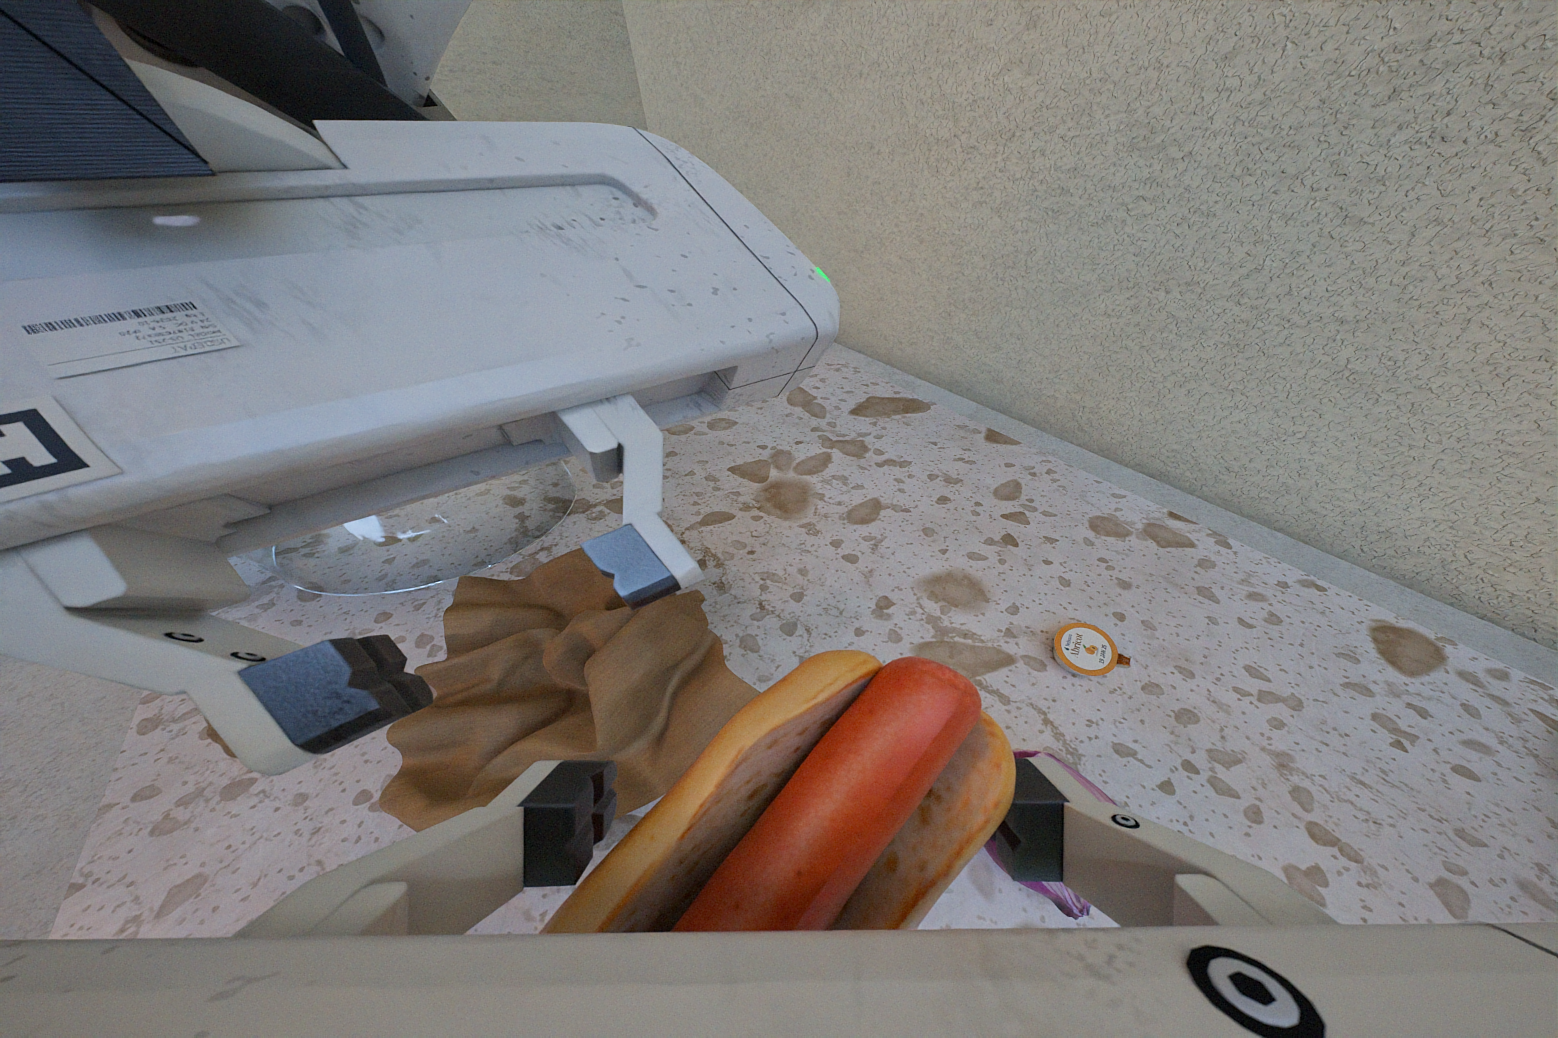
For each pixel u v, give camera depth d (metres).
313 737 0.060
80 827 0.253
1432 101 0.317
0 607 0.053
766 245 0.099
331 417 0.063
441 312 0.072
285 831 0.252
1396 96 0.327
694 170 0.099
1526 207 0.308
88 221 0.063
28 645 0.053
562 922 0.069
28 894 0.230
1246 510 0.525
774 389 0.121
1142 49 0.418
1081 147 0.489
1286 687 0.331
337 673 0.062
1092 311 0.557
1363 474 0.433
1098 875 0.072
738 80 0.866
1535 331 0.327
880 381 0.752
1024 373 0.672
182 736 0.291
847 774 0.070
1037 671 0.337
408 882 0.062
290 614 0.367
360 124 0.078
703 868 0.081
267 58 0.076
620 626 0.287
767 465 0.549
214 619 0.072
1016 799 0.077
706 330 0.088
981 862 0.246
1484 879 0.244
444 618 0.331
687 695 0.279
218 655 0.059
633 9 1.031
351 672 0.063
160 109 0.053
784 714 0.076
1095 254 0.526
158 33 0.069
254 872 0.238
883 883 0.073
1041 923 0.227
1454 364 0.362
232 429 0.059
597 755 0.268
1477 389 0.359
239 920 0.223
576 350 0.078
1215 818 0.264
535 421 0.087
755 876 0.067
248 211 0.070
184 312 0.061
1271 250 0.413
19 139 0.050
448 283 0.074
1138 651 0.352
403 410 0.067
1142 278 0.500
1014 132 0.534
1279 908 0.054
